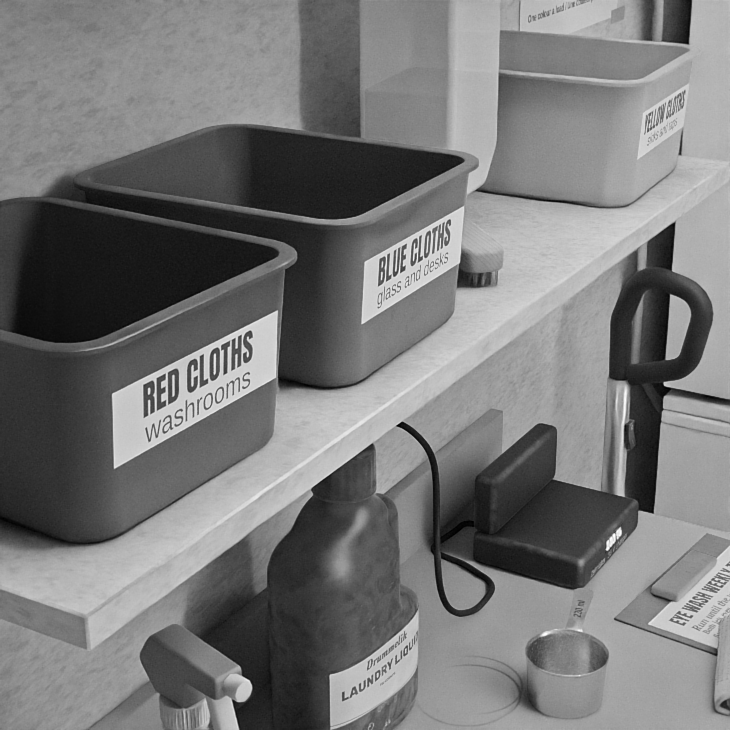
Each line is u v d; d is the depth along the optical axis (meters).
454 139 1.306
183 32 1.197
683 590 1.608
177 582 0.833
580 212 1.424
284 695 1.329
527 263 1.285
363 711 1.344
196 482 0.890
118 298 1.010
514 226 1.384
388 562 1.322
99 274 1.013
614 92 1.380
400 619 1.363
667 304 2.407
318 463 0.946
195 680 1.028
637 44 1.555
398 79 1.303
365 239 0.994
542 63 1.608
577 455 2.177
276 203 1.225
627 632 1.556
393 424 1.026
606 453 2.014
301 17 1.339
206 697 1.033
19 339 0.782
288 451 0.945
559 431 2.095
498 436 1.858
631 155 1.411
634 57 1.560
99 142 1.134
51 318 1.047
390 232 1.023
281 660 1.317
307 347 1.023
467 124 1.327
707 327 1.886
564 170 1.434
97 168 1.100
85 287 1.024
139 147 1.177
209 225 1.023
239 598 1.436
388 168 1.165
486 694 1.456
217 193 1.226
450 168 1.138
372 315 1.029
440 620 1.580
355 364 1.030
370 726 1.359
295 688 1.317
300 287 1.005
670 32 2.178
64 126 1.097
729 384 2.129
